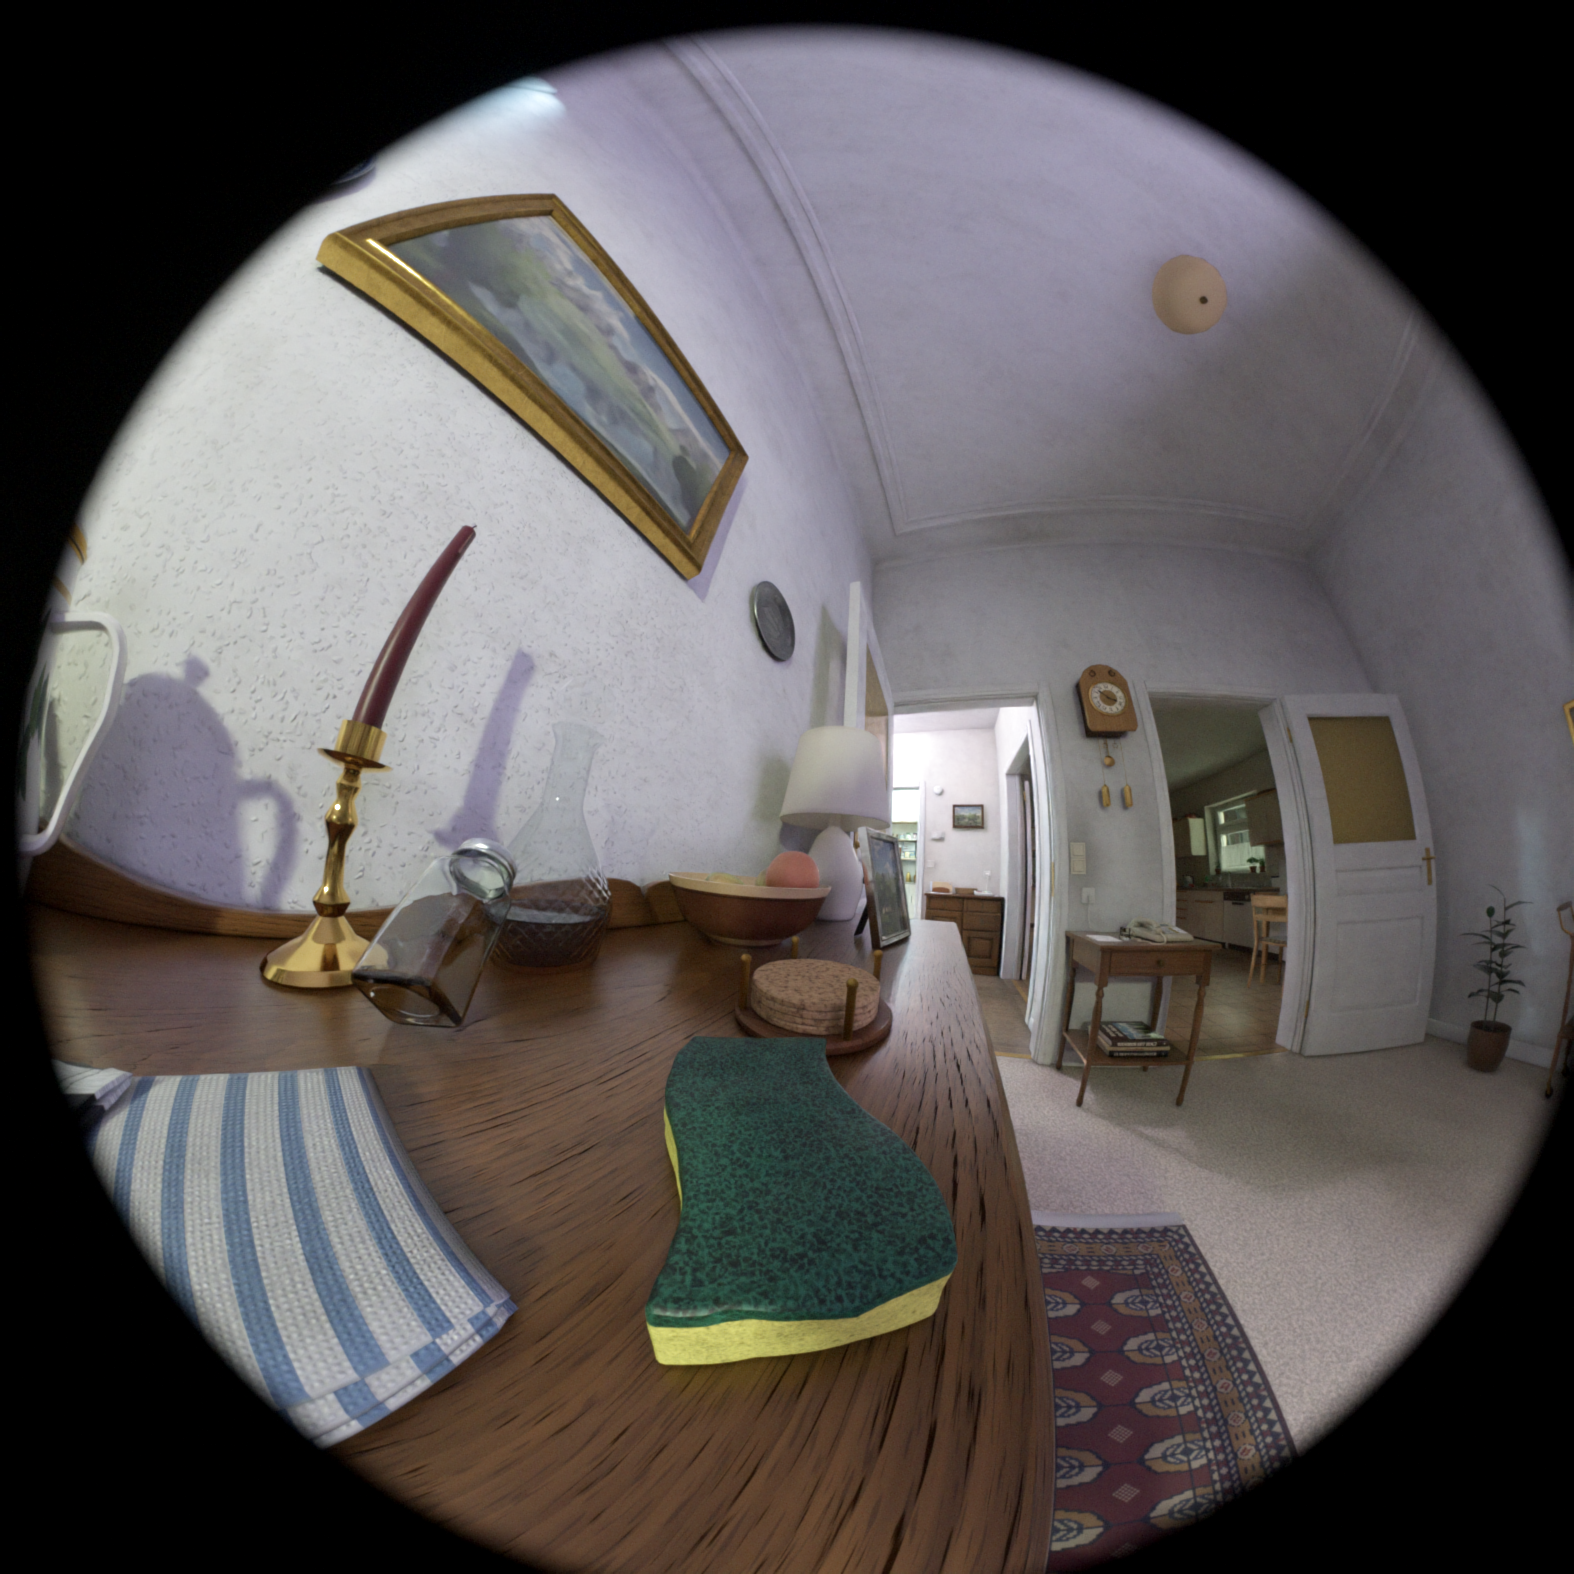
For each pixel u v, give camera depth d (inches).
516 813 10.70
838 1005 6.51
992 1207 2.17
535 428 6.89
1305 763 27.62
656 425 12.13
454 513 5.97
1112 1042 33.46
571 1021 5.49
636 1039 5.50
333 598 3.34
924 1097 4.50
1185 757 116.84
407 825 6.80
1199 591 42.41
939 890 125.30
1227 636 39.14
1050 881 53.35
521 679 10.39
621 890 14.65
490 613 8.60
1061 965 48.22
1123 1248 9.89
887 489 57.48
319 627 3.22
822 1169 2.26
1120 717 46.46
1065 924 49.41
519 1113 2.70
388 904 6.06
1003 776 113.71
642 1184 2.33
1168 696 46.65
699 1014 7.19
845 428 44.08
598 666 13.87
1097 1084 35.91
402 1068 2.28
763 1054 4.39
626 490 11.54
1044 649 59.38
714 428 16.75
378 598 4.70
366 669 4.98
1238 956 80.97
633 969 9.43
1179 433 21.68
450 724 8.01
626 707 15.78
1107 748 50.26
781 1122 2.94
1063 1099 34.50
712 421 16.25
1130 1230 11.29
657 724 17.95
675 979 9.27
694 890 12.63
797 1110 3.19
